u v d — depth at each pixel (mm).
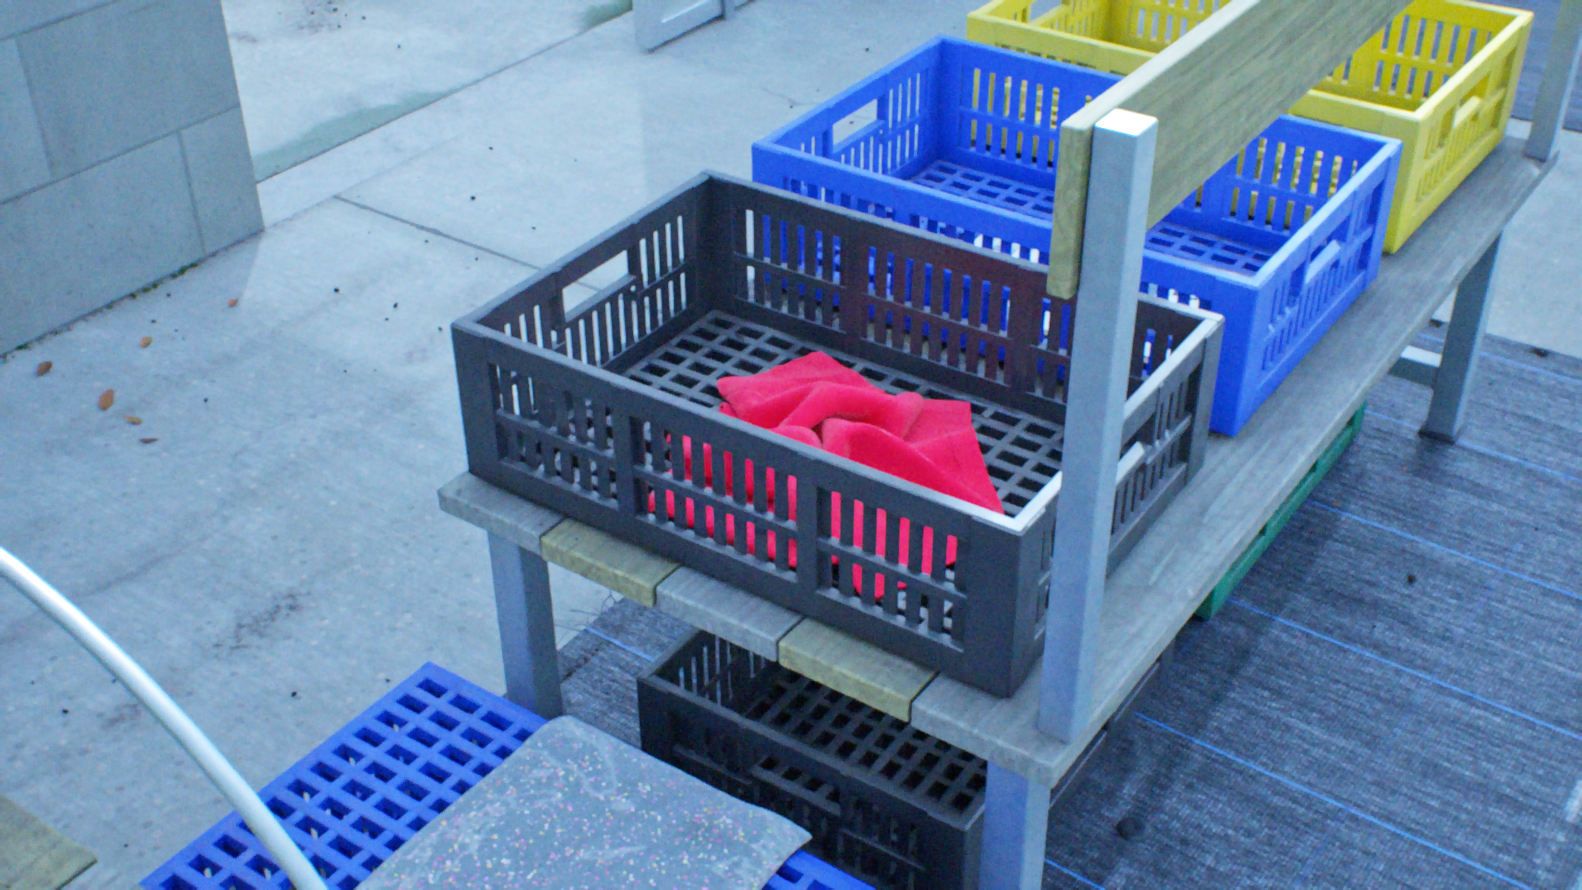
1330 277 1836
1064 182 1119
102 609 2177
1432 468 2405
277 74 3587
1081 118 1107
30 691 2054
